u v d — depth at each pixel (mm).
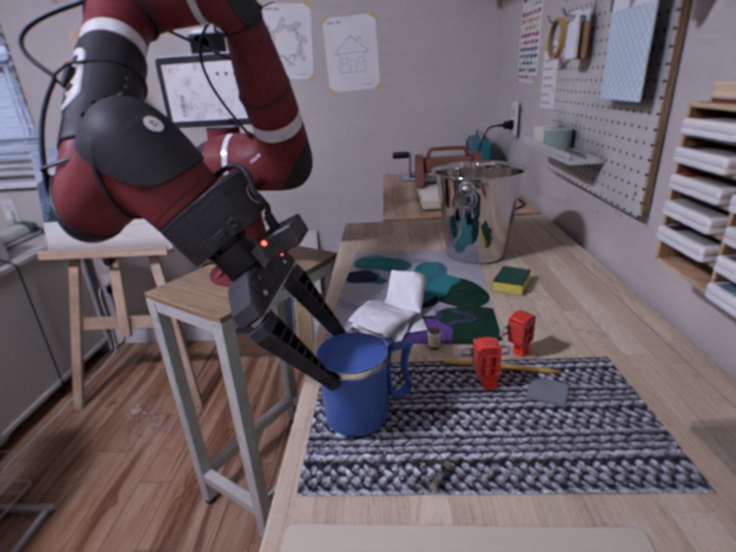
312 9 1798
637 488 458
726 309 509
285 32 1835
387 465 505
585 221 1091
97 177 430
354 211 2131
